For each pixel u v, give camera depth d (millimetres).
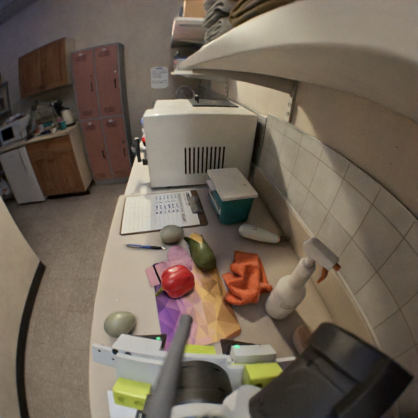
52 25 1236
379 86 60
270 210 767
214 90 1526
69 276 1419
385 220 288
